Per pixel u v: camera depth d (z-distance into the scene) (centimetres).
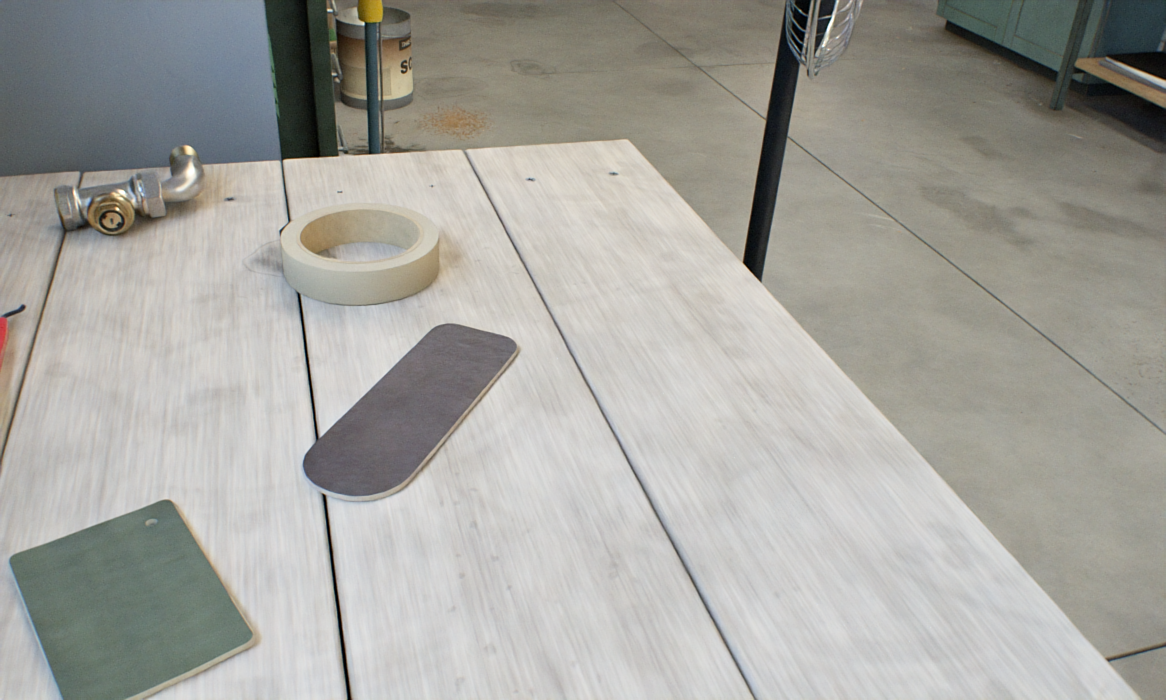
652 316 61.9
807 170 311.8
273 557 43.1
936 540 45.7
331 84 204.7
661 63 402.5
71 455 48.3
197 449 49.1
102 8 87.1
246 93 94.2
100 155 93.6
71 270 63.8
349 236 68.3
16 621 39.4
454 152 83.5
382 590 41.7
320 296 61.4
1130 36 377.3
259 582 41.9
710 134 335.8
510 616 40.8
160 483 46.9
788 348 59.3
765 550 44.7
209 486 46.8
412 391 53.4
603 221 73.3
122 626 39.1
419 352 56.7
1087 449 194.8
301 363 55.9
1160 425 202.6
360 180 77.7
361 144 315.3
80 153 93.0
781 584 43.0
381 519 45.3
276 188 75.8
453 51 404.9
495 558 43.5
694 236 71.8
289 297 62.0
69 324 58.3
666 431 51.9
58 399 52.1
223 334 58.1
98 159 93.7
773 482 48.7
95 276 63.2
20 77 88.1
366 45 178.5
